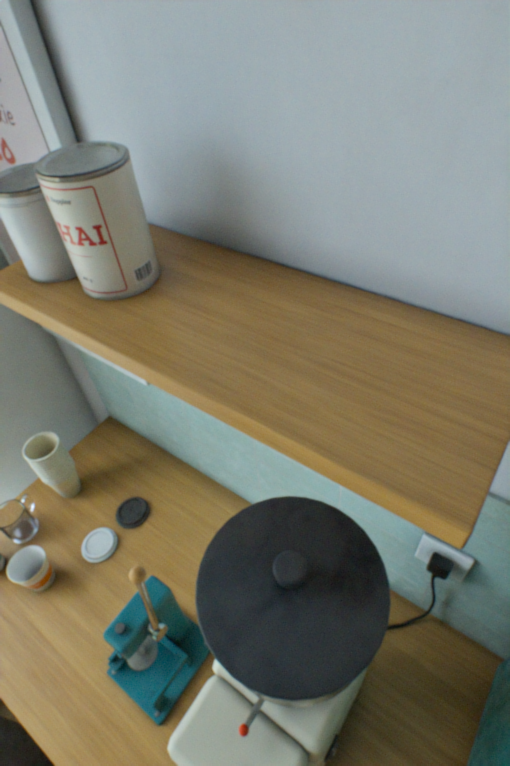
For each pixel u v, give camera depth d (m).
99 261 0.521
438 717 0.824
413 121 0.397
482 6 0.324
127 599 1.011
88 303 0.559
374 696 0.853
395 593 0.977
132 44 0.519
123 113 0.593
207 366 0.464
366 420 0.400
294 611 0.418
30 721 0.867
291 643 0.401
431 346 0.459
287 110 0.458
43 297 0.576
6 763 1.239
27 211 0.530
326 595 0.425
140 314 0.535
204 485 1.199
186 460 1.240
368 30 0.374
